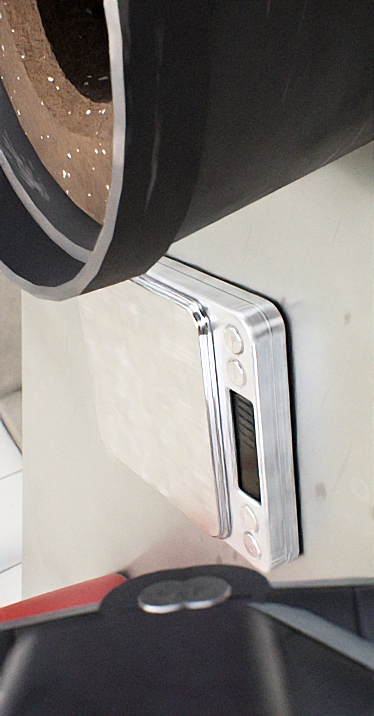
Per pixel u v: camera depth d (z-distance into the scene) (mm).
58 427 517
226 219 291
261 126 150
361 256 240
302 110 155
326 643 92
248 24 135
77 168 191
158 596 107
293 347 281
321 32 147
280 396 287
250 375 280
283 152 162
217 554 382
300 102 153
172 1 122
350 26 152
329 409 276
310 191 250
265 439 290
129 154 130
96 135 178
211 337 294
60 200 208
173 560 428
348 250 244
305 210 254
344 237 243
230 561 373
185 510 348
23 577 715
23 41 196
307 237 257
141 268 163
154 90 126
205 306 291
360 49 157
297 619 98
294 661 89
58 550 601
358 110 170
